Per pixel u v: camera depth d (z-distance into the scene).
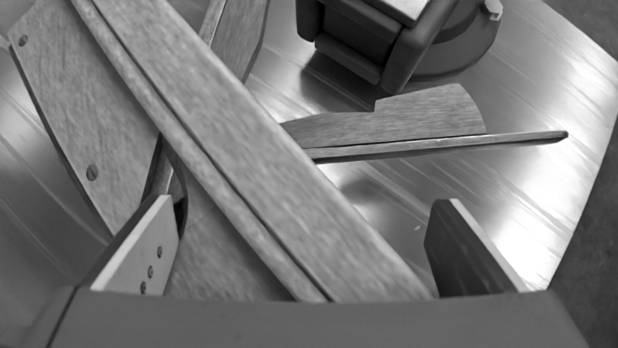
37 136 0.306
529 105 0.321
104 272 0.079
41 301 0.278
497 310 0.058
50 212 0.293
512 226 0.301
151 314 0.056
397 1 0.200
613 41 1.306
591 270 1.130
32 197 0.295
